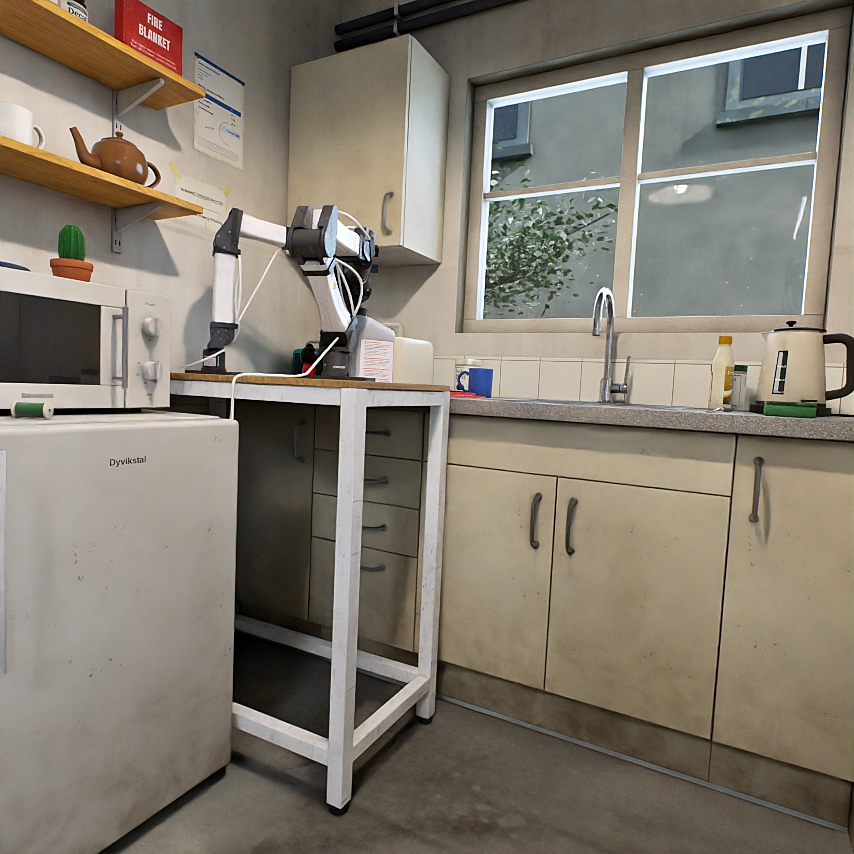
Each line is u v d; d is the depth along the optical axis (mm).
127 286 1727
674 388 1909
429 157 2153
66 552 1004
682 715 1396
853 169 1666
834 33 1728
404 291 2386
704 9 1829
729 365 1596
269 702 1720
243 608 2173
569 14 2027
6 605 928
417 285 2356
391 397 1336
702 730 1376
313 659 1998
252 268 2146
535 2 2082
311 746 1306
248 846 1188
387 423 1761
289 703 1720
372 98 2057
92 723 1069
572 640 1517
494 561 1612
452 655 1687
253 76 2083
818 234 1767
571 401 1958
